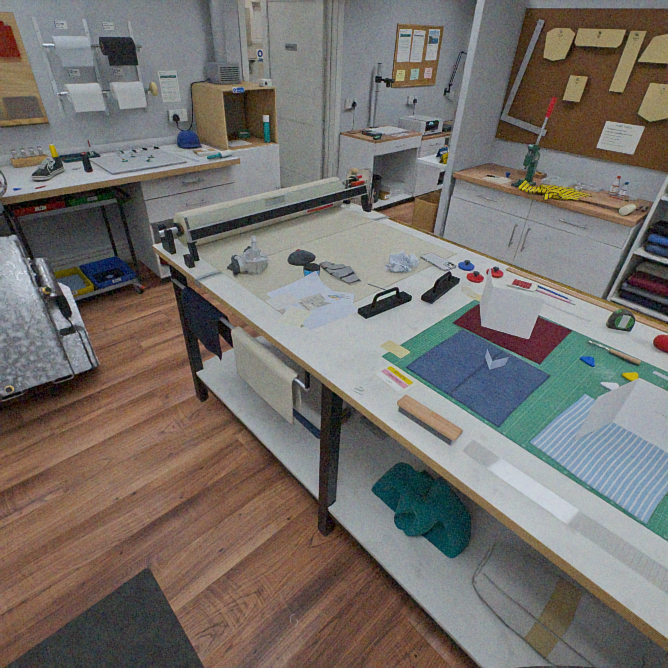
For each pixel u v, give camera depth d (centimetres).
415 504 148.9
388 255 183.4
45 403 230.4
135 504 184.3
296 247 186.7
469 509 163.0
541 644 119.8
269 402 153.7
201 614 151.0
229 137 370.6
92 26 279.2
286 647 143.9
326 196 202.2
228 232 188.7
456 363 124.5
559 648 116.1
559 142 290.3
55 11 263.9
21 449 205.5
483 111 298.6
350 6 400.7
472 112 290.2
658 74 240.7
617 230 245.5
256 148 345.2
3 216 293.2
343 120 457.1
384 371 121.0
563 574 144.5
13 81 264.4
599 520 86.0
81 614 149.6
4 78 261.0
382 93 477.3
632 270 274.0
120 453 205.7
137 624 147.5
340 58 417.3
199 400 236.4
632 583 76.3
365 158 446.4
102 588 156.7
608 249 252.7
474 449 99.6
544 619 118.2
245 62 356.2
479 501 90.6
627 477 94.2
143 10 293.9
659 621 71.4
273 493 191.0
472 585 140.6
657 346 133.4
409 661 141.9
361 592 158.8
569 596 121.3
